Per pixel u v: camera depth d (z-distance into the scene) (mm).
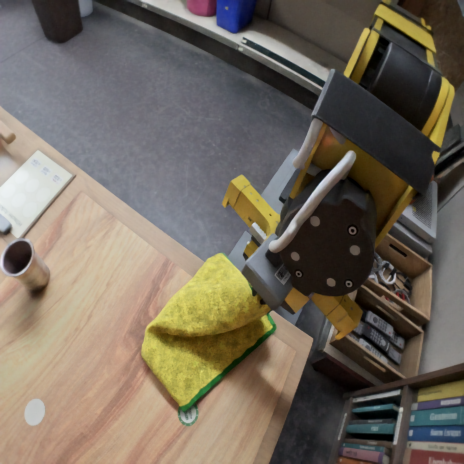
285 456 1005
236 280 374
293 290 279
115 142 1570
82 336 362
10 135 443
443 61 1783
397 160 138
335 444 1029
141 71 1918
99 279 403
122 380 348
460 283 1017
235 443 337
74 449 299
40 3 1725
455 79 1806
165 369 345
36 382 322
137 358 364
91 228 438
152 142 1615
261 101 1972
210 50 2138
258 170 1653
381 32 190
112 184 1435
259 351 398
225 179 1578
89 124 1603
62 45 1951
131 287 407
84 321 372
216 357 375
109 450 307
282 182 741
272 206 698
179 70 1989
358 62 153
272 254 190
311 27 2102
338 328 272
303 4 2011
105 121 1634
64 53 1905
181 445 326
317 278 175
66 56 1890
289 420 1072
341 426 1031
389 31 214
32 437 294
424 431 645
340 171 138
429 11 1643
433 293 1182
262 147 1750
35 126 1530
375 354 1008
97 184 480
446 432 576
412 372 948
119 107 1709
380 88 153
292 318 1264
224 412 353
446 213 1336
